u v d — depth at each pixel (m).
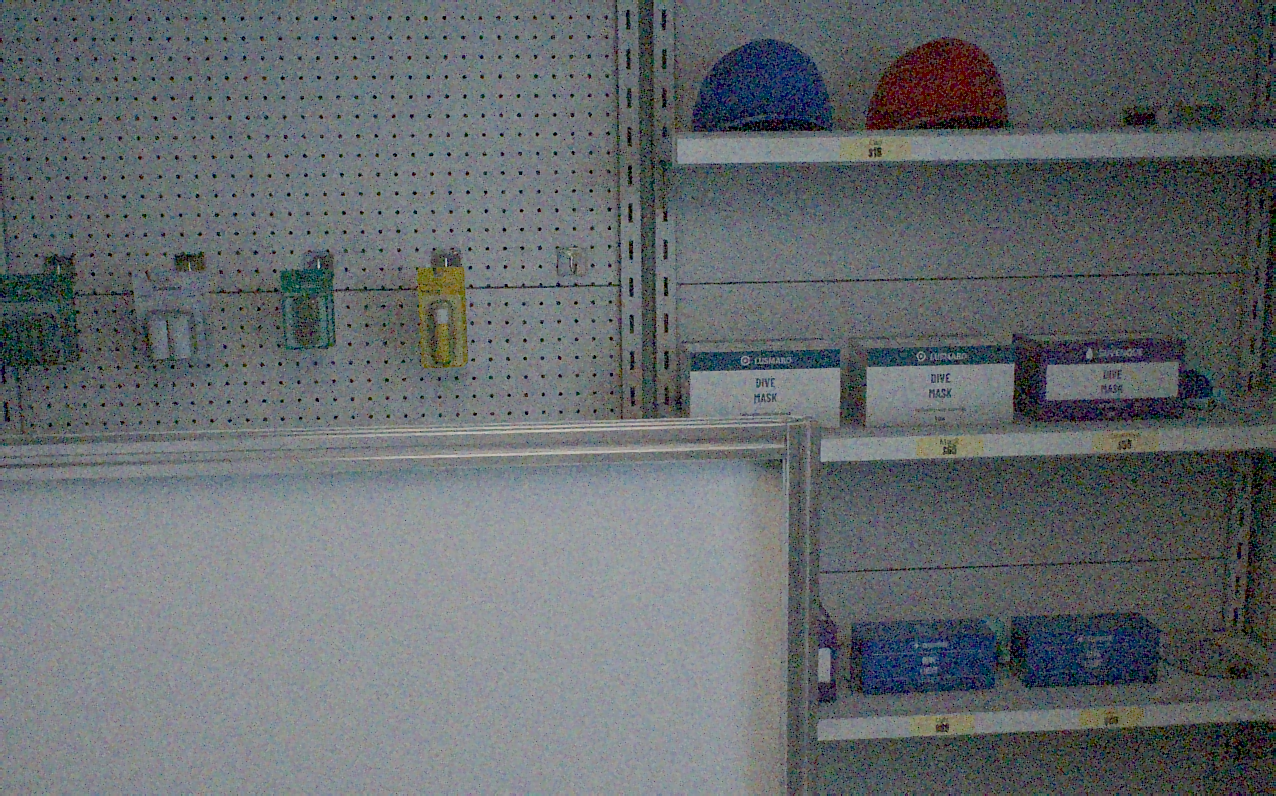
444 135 1.867
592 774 1.228
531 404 1.936
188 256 1.863
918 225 1.938
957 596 2.032
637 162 1.883
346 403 1.915
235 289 1.878
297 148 1.855
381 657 1.195
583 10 1.855
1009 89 1.917
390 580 1.184
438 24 1.843
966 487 2.006
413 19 1.840
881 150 1.662
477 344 1.916
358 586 1.183
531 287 1.911
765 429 1.158
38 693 1.176
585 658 1.210
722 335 1.941
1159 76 1.931
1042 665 1.858
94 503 1.154
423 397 1.922
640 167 1.947
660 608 1.208
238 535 1.168
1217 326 1.997
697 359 1.733
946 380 1.763
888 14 1.888
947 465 1.998
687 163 1.646
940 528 2.013
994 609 2.040
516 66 1.860
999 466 2.005
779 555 1.209
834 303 1.947
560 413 1.941
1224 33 1.929
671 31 1.859
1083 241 1.961
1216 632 2.065
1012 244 1.953
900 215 1.934
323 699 1.197
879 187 1.925
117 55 1.817
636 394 1.935
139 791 1.197
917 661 1.843
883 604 2.025
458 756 1.215
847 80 1.898
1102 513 2.029
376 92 1.851
